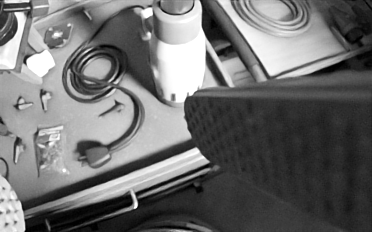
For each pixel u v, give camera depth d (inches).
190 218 36.88
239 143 2.10
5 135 13.43
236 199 45.30
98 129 14.84
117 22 18.41
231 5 22.77
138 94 15.87
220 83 16.38
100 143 14.49
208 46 16.53
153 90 16.02
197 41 10.19
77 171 13.73
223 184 46.41
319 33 22.01
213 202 44.99
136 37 17.78
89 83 16.12
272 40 21.14
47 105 15.37
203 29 33.30
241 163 2.19
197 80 12.82
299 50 20.87
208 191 45.81
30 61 14.63
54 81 16.14
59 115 15.11
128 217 43.25
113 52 17.19
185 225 27.51
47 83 16.07
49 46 16.96
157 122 15.15
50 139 13.67
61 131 14.23
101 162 13.17
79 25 18.32
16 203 2.34
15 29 9.97
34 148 14.12
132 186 14.65
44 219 14.59
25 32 11.51
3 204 2.04
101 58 16.96
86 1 18.41
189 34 9.40
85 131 14.75
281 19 22.38
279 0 23.63
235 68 37.28
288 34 20.64
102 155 13.24
